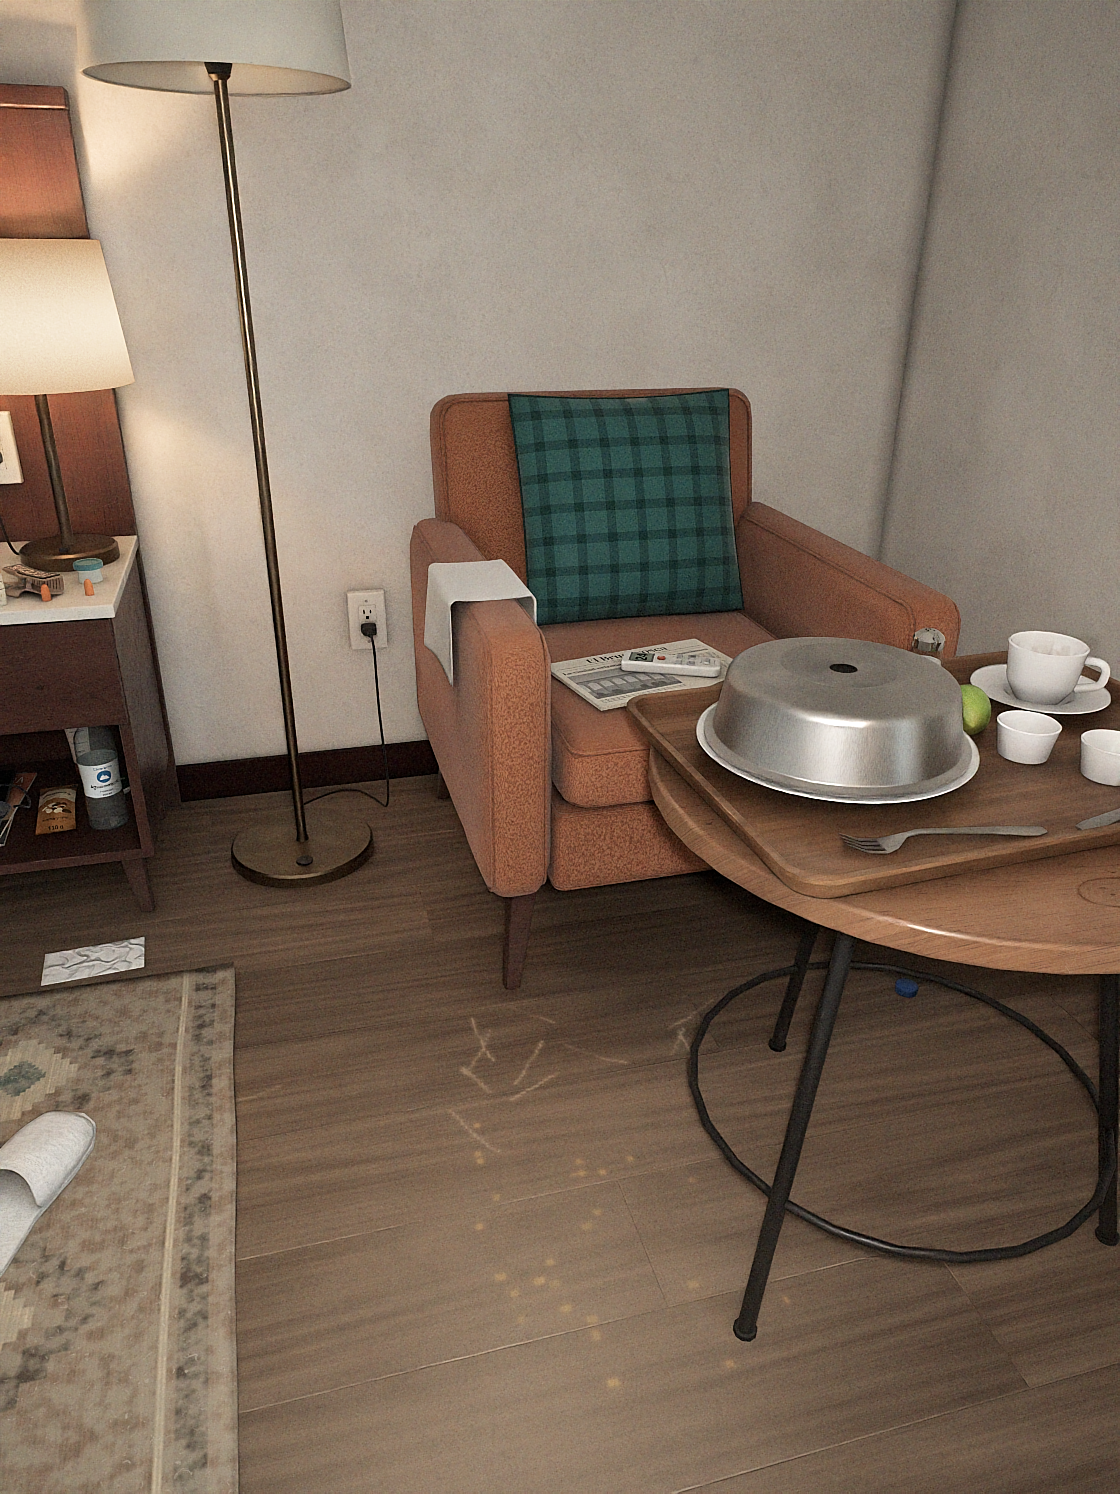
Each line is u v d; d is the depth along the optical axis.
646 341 2.040
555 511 1.829
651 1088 1.448
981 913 0.815
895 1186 1.302
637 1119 1.397
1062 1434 1.031
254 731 2.159
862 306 2.125
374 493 2.024
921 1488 0.985
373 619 2.105
